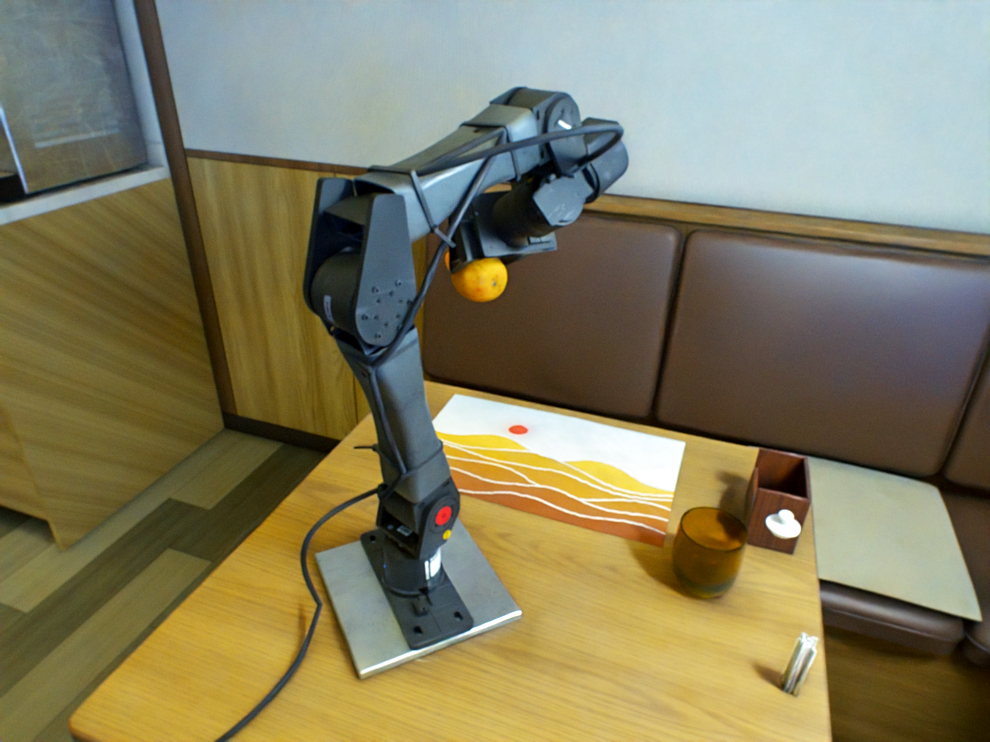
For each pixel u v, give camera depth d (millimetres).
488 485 968
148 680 685
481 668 705
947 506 1403
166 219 1947
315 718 652
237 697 670
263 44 1641
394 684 686
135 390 1962
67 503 1817
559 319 1541
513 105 634
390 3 1490
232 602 775
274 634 737
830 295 1332
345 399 2105
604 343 1528
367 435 1075
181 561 1812
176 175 1923
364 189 571
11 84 1493
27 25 1500
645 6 1322
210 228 1971
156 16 1706
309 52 1609
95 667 1523
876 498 1346
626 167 738
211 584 798
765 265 1358
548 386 1619
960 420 1355
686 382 1498
